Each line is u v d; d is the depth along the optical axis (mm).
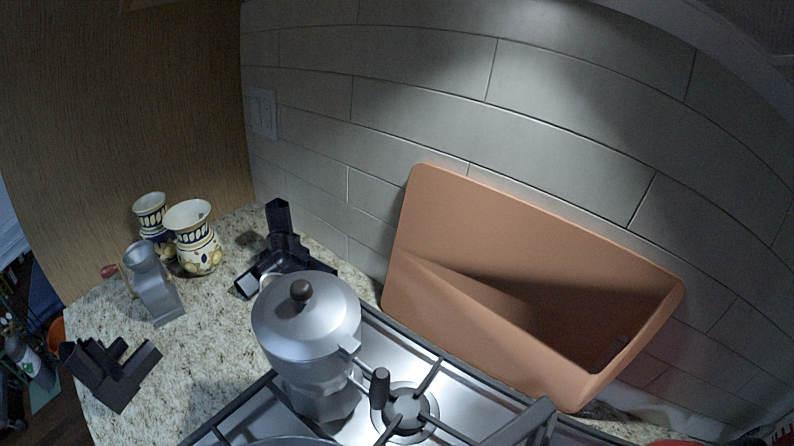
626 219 252
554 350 337
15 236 265
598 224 274
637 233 249
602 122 229
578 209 282
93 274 368
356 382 246
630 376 314
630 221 251
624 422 324
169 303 377
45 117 169
